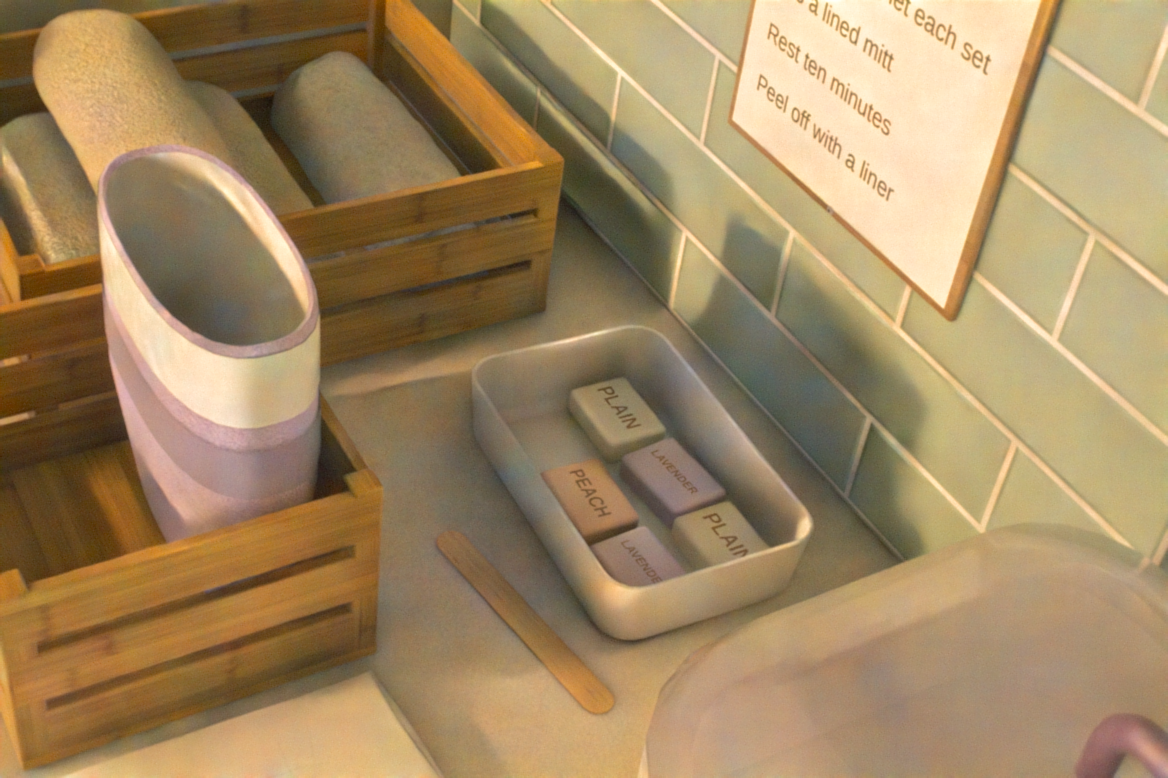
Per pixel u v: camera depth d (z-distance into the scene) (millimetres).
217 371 694
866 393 927
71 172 1003
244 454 720
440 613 863
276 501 748
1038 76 749
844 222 894
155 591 725
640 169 1087
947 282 830
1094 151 730
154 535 871
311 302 720
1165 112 689
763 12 911
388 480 937
